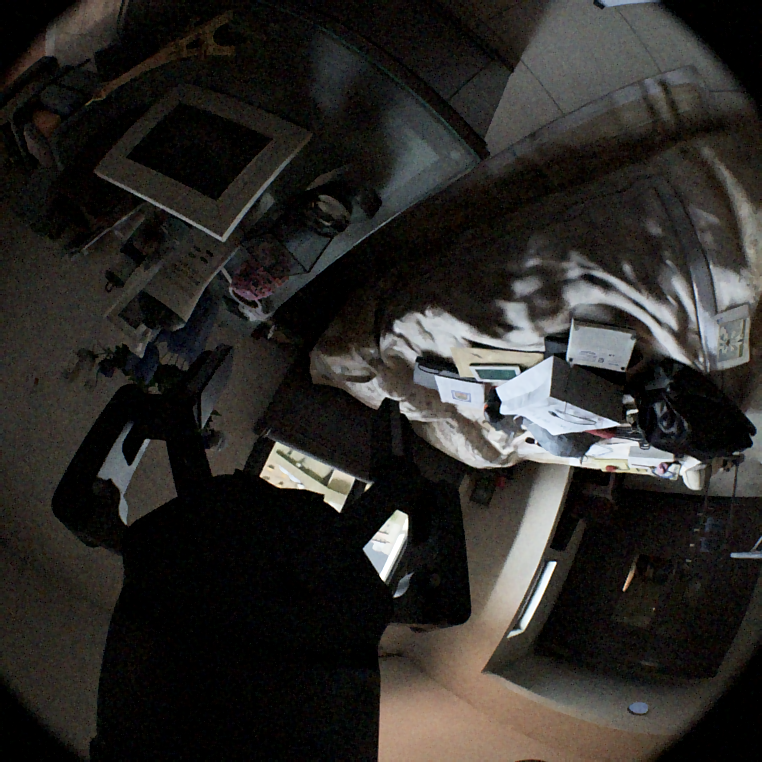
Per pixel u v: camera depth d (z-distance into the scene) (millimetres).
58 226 891
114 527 59
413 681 1813
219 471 1624
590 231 545
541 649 2821
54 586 797
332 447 1875
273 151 225
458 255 969
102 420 74
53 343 1048
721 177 180
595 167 585
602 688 1344
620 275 467
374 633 64
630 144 436
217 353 123
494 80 311
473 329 848
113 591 1099
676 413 494
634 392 671
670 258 362
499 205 926
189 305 406
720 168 169
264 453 1787
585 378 742
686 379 461
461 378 1217
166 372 730
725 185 178
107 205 232
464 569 88
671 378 485
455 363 1201
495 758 658
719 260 250
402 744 899
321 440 1835
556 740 653
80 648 552
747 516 1091
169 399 93
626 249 451
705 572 877
